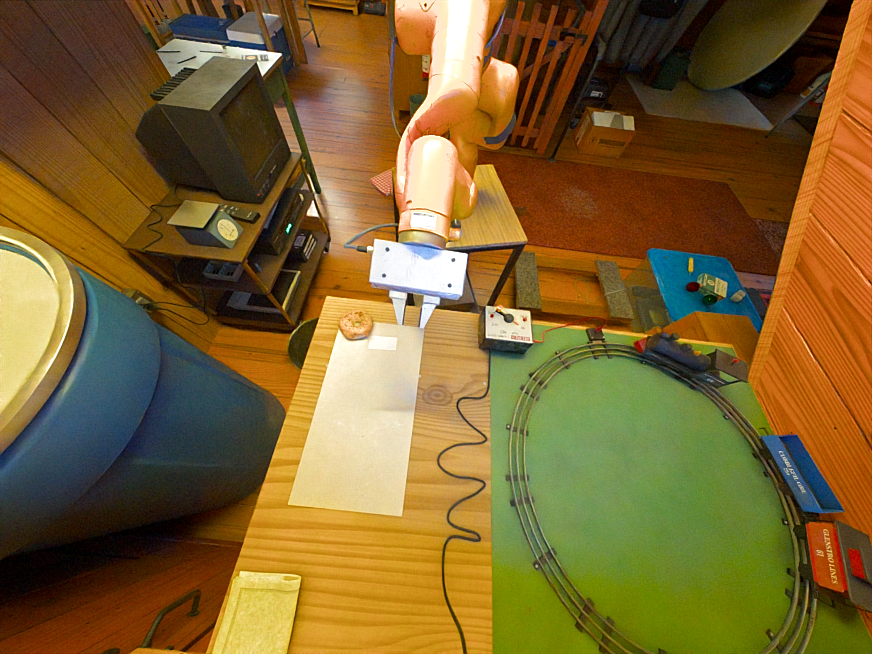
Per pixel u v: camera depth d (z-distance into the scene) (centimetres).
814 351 63.8
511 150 253.7
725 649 48.8
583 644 47.8
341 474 57.1
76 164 83.0
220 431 79.4
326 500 54.8
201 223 89.4
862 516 54.5
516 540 54.1
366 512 54.3
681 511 58.6
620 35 218.1
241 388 95.9
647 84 345.3
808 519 56.3
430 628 47.3
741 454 65.3
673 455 64.0
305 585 48.7
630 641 47.6
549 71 200.5
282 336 149.5
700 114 318.8
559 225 208.7
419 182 35.4
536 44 387.2
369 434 61.2
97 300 49.0
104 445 46.7
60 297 43.9
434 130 45.2
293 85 280.2
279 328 144.2
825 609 52.6
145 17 241.9
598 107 268.8
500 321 69.4
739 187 253.3
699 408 70.0
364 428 61.7
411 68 228.5
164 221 101.5
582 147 254.3
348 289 167.3
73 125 81.3
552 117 225.6
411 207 35.9
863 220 58.8
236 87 89.2
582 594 50.9
